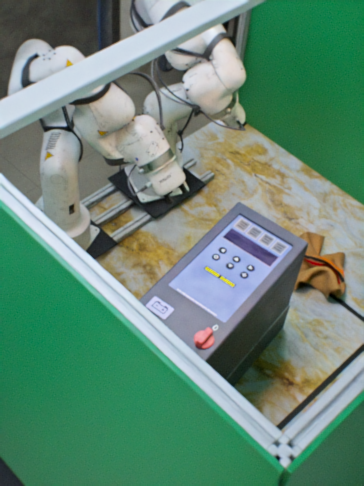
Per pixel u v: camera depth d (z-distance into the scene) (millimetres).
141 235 1814
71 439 976
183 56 1480
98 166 3007
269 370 1597
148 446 765
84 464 993
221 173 1972
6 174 2940
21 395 1054
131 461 834
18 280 799
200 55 1451
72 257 689
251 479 617
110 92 1405
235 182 1955
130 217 1849
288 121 1980
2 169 2956
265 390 1565
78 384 832
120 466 875
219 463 650
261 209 1899
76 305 709
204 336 1276
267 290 1369
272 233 1457
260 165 2003
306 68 1835
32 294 789
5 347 983
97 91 1386
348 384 629
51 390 926
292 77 1886
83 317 712
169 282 1364
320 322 1688
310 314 1700
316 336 1662
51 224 713
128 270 1742
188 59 1485
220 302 1346
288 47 1844
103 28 3271
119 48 873
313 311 1706
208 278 1379
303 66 1839
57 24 3058
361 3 1620
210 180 1944
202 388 612
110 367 728
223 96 1473
